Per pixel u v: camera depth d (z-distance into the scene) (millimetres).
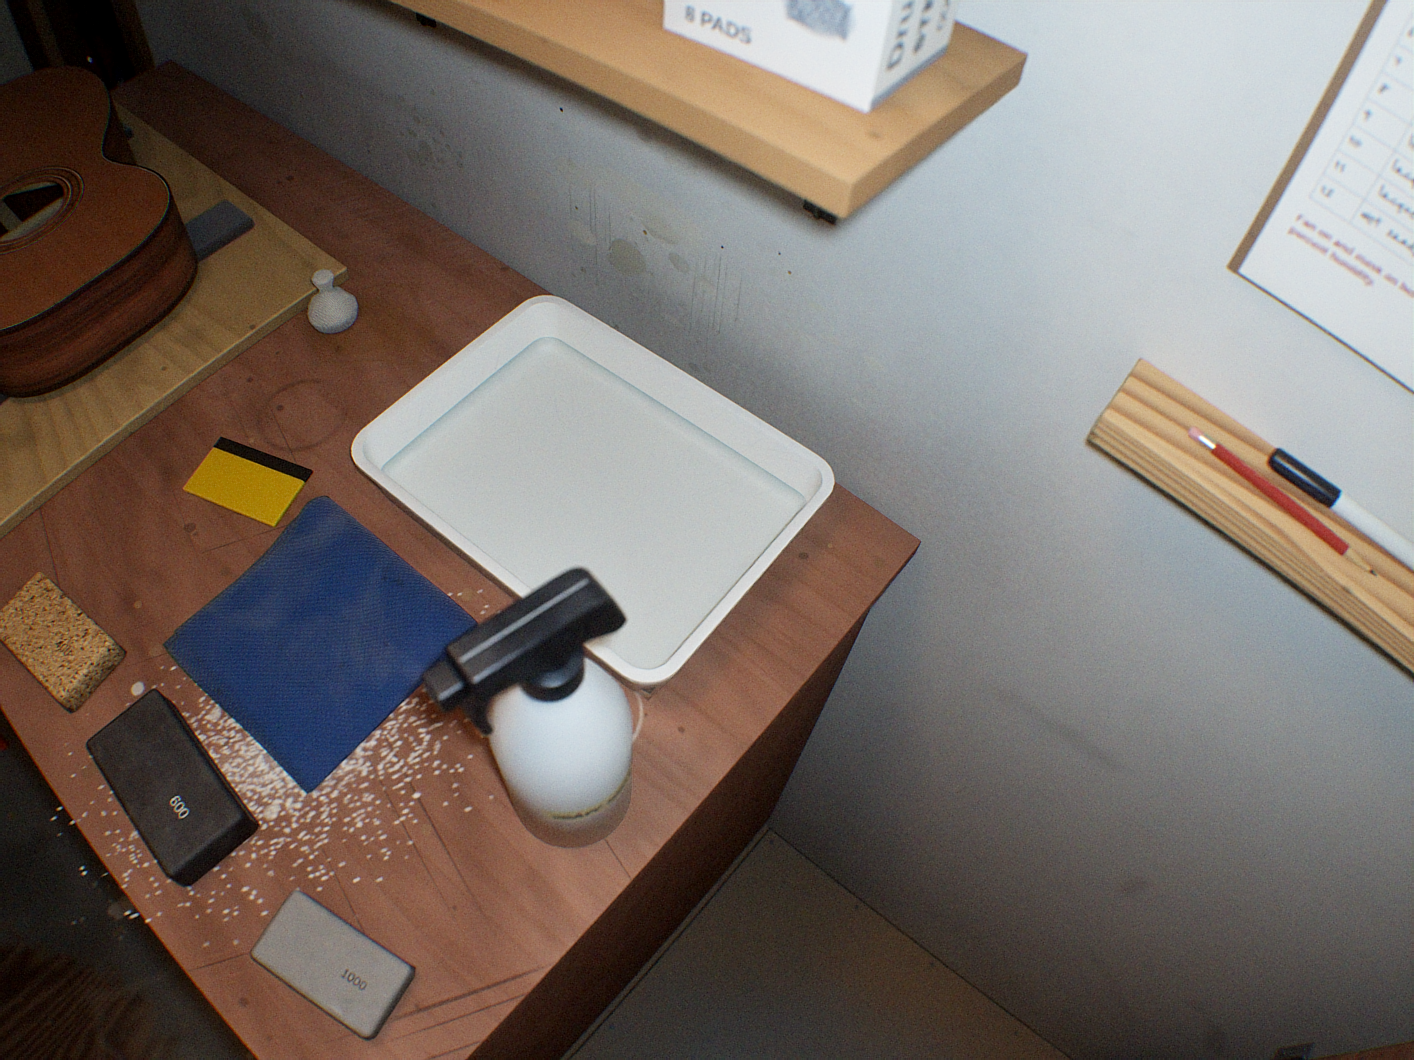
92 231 736
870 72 353
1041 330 538
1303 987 758
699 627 623
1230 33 348
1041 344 545
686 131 380
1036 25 412
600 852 592
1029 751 840
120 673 636
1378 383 400
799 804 1337
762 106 367
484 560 643
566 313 781
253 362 807
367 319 840
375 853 581
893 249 576
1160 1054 1074
